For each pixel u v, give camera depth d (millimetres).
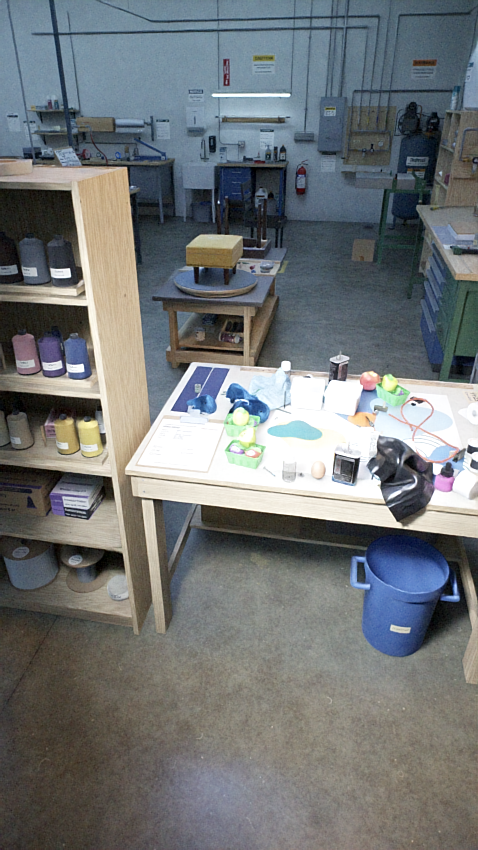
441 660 1959
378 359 4247
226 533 2536
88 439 1686
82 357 1555
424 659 1963
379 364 4166
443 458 1698
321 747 1695
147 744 1703
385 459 1546
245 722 1764
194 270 3805
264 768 1642
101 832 1498
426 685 1875
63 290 1432
